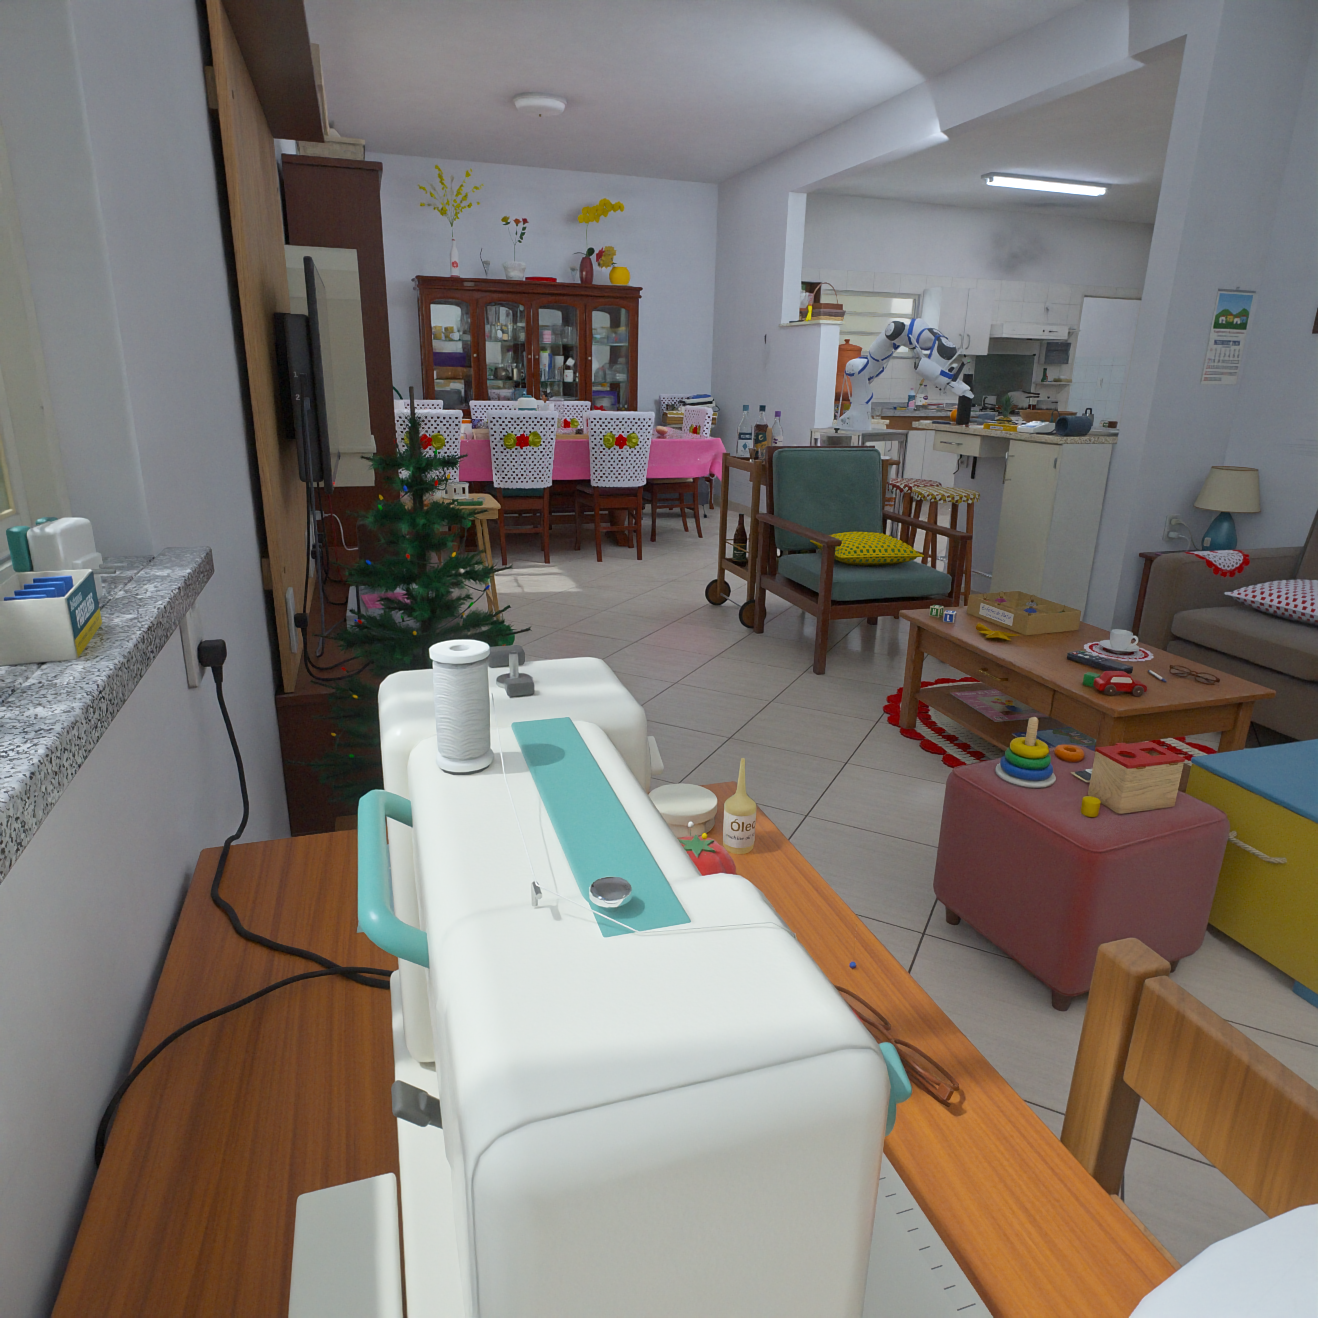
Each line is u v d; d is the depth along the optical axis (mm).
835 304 6464
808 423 6751
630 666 3863
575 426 7266
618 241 7921
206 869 863
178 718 904
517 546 6385
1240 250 3720
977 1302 403
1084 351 10795
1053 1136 581
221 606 1205
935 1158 563
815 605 3783
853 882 2260
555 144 6756
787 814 2600
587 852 344
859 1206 256
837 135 6055
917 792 2756
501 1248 222
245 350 1677
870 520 4314
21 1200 467
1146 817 1784
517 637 4239
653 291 8143
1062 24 4119
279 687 1748
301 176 2876
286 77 1797
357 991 700
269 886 837
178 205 1118
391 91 5535
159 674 841
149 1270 482
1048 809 1806
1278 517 3806
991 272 9140
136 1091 600
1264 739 3229
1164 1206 1392
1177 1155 1484
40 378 769
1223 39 3412
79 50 736
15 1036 475
